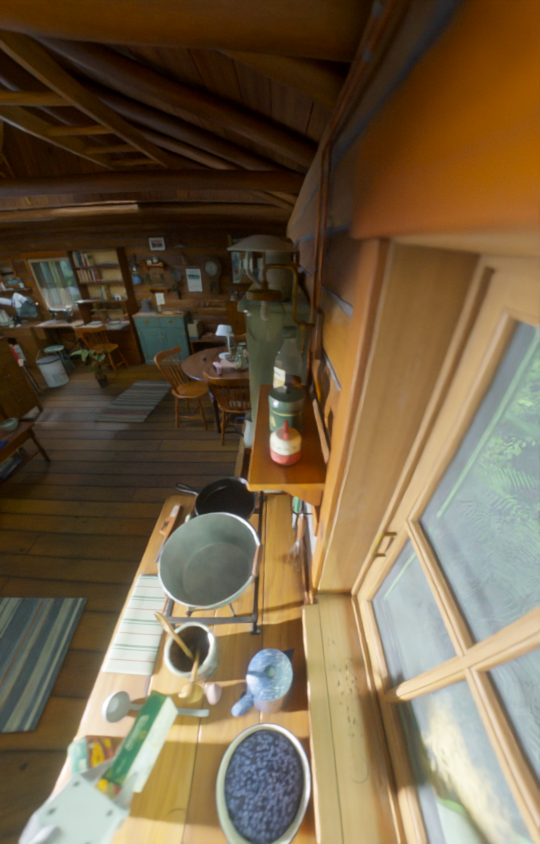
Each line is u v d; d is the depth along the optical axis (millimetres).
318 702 519
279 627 798
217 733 578
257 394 945
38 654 1260
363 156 232
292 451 547
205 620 728
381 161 191
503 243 123
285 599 870
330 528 526
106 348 4113
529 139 71
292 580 925
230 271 4171
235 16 342
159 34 360
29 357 4348
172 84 913
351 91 306
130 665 676
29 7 335
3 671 1173
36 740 996
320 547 584
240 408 2708
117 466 2552
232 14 340
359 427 371
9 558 1690
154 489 2341
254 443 629
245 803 455
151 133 1798
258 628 788
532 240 101
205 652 720
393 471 429
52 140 953
